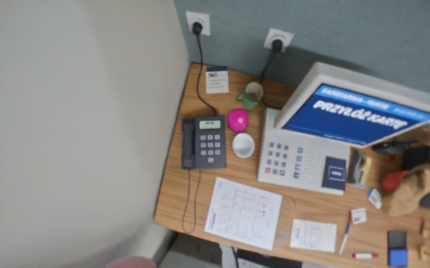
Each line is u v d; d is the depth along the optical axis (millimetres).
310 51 510
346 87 299
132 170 431
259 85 610
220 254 1080
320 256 585
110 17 250
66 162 223
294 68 615
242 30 509
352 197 621
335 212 613
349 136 468
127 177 411
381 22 343
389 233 589
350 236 595
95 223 309
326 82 301
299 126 479
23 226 168
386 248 581
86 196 275
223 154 623
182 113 689
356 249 585
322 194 626
